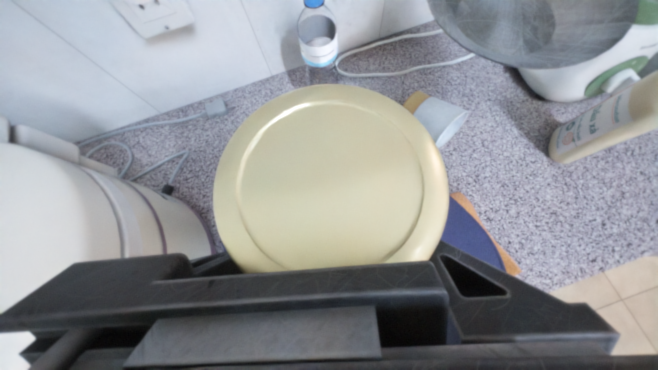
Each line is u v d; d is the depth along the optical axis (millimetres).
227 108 495
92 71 393
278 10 404
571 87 414
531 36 286
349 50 528
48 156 228
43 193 197
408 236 65
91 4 317
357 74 502
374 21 489
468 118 466
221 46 427
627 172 419
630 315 1073
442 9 274
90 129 495
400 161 72
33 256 177
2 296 164
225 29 402
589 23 262
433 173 70
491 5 302
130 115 496
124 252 227
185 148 487
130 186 298
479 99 475
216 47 426
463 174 436
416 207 68
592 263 384
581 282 1120
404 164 72
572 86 413
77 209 202
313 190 70
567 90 420
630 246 388
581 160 430
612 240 392
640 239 389
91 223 205
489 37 289
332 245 65
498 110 466
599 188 415
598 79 391
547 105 462
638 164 422
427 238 64
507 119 460
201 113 492
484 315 59
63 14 317
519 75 484
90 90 420
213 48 425
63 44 346
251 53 460
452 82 489
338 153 74
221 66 463
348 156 73
